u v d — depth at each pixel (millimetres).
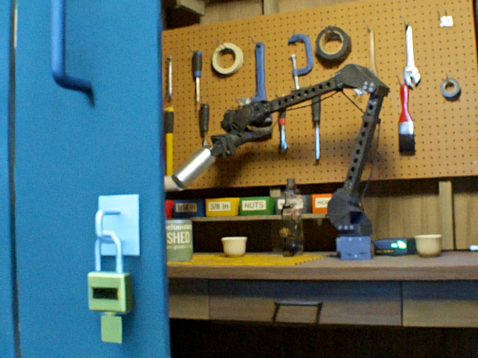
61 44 619
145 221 626
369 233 1981
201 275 1928
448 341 2160
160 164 624
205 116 2501
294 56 2380
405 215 2300
